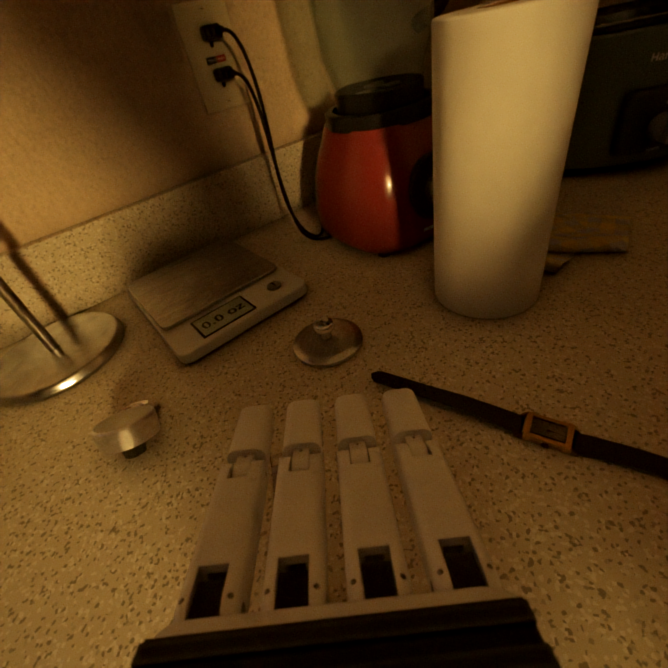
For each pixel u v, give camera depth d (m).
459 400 0.281
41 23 0.394
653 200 0.463
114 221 0.491
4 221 0.442
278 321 0.414
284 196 0.524
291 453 0.137
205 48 0.481
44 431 0.350
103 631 0.217
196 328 0.401
